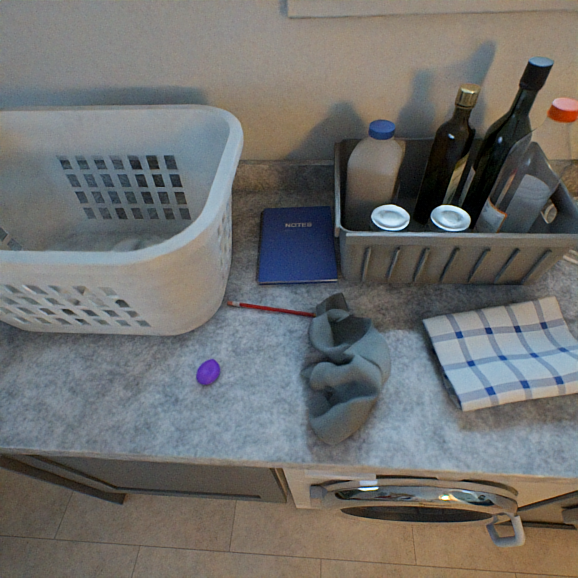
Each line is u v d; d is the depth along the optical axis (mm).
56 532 1214
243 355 586
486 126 723
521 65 634
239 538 1183
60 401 550
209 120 591
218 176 471
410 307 631
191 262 461
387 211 618
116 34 632
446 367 537
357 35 612
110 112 601
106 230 770
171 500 1259
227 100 712
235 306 647
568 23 582
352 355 499
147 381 564
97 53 658
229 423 519
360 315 625
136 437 512
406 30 603
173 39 633
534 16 578
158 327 579
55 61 673
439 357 549
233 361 580
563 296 633
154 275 439
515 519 754
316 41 623
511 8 543
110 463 808
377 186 615
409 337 594
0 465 771
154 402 543
